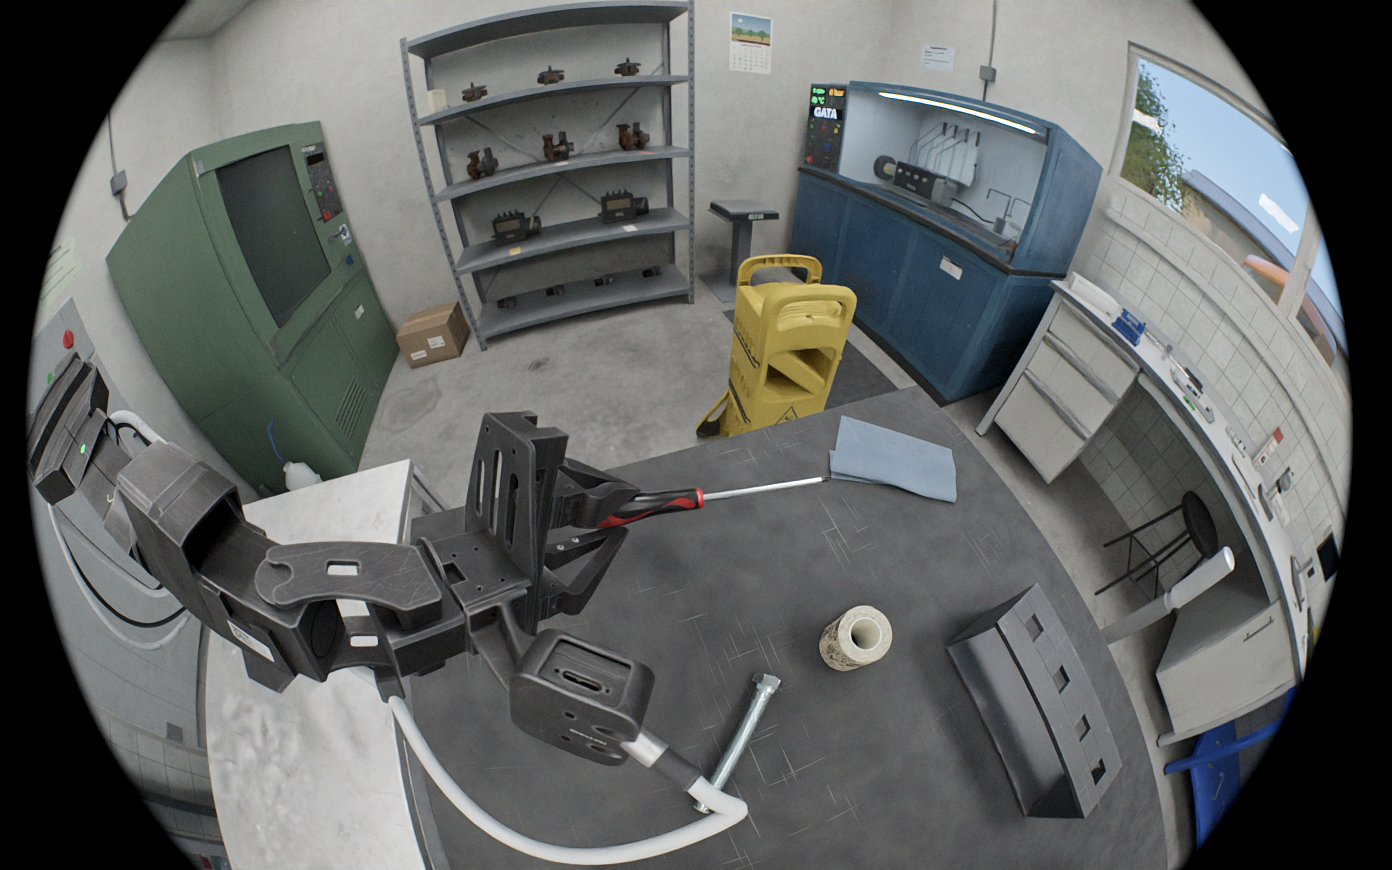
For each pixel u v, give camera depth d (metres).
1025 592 0.229
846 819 0.178
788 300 0.916
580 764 0.221
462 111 1.147
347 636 0.107
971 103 0.896
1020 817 0.125
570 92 1.464
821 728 0.240
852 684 0.264
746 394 1.204
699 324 2.233
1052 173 0.764
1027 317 1.390
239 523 0.076
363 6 0.550
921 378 1.836
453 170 1.620
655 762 0.092
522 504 0.146
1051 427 1.175
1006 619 0.212
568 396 1.809
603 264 2.461
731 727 0.247
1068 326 0.986
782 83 1.788
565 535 0.371
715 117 1.901
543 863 0.149
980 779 0.173
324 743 0.182
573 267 2.398
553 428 0.163
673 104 1.773
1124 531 1.116
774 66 1.683
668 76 1.324
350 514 0.392
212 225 0.432
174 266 0.370
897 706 0.244
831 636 0.267
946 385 1.649
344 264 1.472
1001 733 0.197
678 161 2.075
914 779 0.192
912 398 0.511
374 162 1.339
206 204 0.367
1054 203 0.874
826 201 2.072
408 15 0.763
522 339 2.173
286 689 0.206
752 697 0.254
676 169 2.114
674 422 1.686
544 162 1.703
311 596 0.077
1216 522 0.514
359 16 0.590
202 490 0.057
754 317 1.023
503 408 1.759
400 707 0.100
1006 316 1.310
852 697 0.256
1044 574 0.305
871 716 0.242
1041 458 1.251
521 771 0.209
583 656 0.114
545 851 0.070
